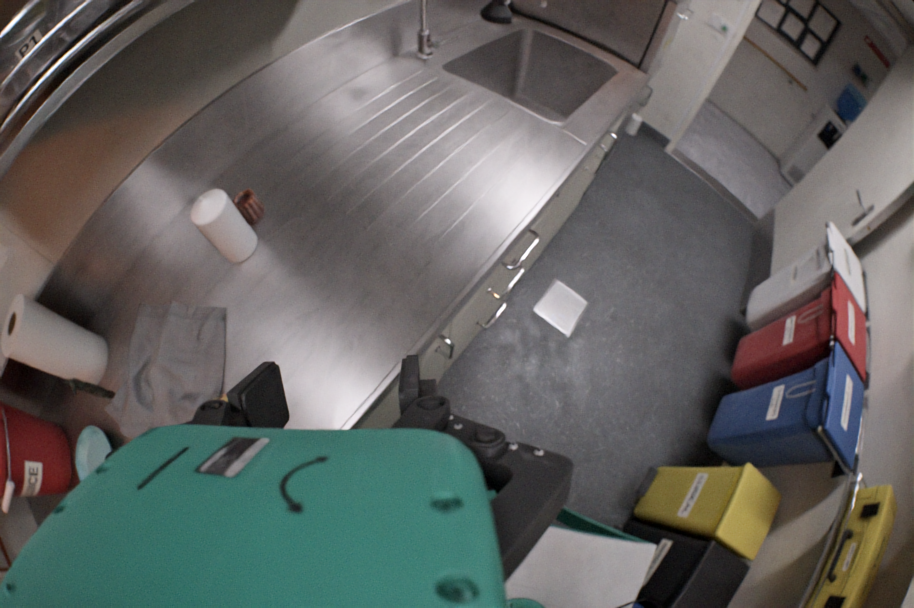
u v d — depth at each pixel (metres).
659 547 0.820
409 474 0.061
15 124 0.157
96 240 0.427
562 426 1.308
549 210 0.878
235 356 0.480
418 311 0.515
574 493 1.204
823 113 1.335
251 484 0.052
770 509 0.633
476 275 0.530
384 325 0.505
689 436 1.276
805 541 0.442
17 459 0.219
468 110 0.693
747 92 1.986
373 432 0.079
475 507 0.053
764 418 0.762
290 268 0.537
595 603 0.403
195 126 0.494
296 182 0.607
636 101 1.234
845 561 0.193
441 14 0.779
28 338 0.263
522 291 1.523
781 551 0.512
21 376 0.328
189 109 0.467
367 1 0.592
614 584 0.415
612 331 1.462
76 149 0.303
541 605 0.400
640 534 0.967
